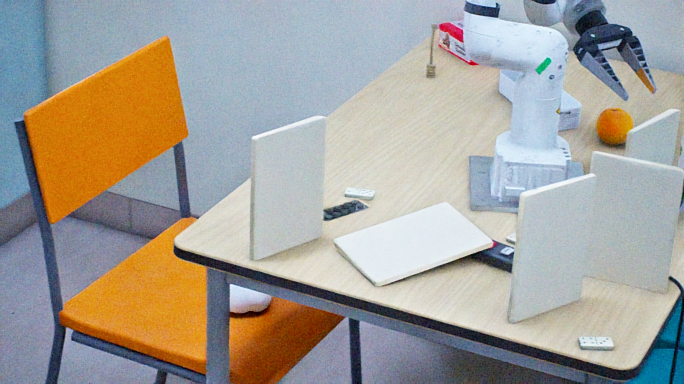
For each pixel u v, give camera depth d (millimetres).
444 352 3647
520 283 2313
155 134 3043
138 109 2993
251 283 2538
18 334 3633
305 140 2451
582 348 2280
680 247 2575
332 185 2723
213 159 3893
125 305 2909
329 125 2946
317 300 2493
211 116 3845
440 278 2451
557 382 3552
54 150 2782
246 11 3684
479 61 2646
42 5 3927
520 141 2674
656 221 2391
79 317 2863
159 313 2887
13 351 3568
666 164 2580
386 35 3549
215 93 3813
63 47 3961
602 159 2385
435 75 3180
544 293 2354
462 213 2650
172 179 3973
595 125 3000
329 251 2513
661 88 3181
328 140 2887
